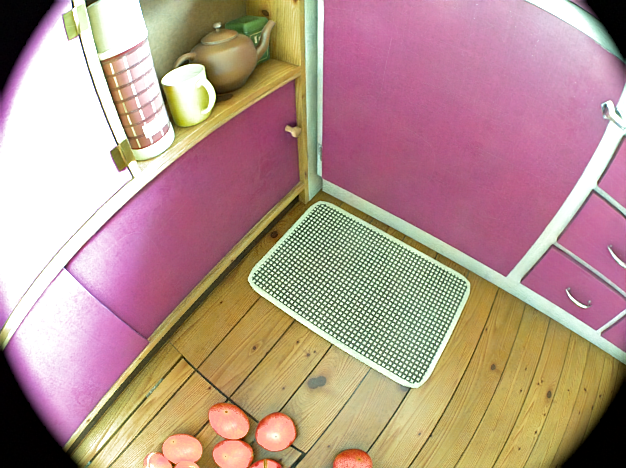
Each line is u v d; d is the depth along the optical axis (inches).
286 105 27.83
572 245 20.63
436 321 30.04
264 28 22.02
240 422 21.95
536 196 20.88
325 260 34.82
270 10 22.52
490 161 22.04
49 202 11.76
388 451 22.21
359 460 19.68
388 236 36.62
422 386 26.15
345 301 31.82
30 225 10.89
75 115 11.28
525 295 30.30
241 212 30.00
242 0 22.68
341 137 30.55
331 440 23.15
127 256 19.53
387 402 25.37
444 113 22.02
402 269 34.03
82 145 12.51
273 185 32.68
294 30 22.92
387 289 32.61
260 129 26.47
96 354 18.68
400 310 31.09
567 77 13.41
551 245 22.78
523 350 27.30
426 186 28.10
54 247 12.92
